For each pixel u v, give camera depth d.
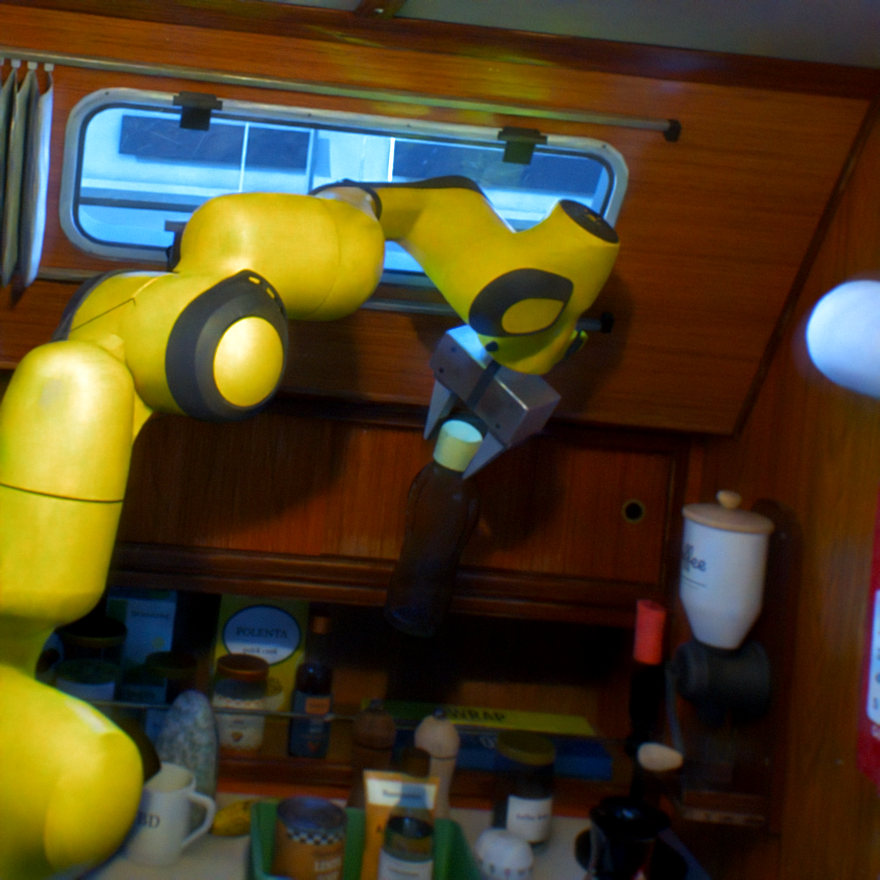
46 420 1.087
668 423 1.838
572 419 1.917
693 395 1.816
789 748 1.658
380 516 1.920
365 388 1.791
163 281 1.178
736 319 1.755
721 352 1.781
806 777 1.619
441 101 1.565
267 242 1.198
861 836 1.509
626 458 1.954
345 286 1.252
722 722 1.698
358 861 1.678
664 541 1.924
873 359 1.313
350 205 1.298
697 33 1.490
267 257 1.197
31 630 1.102
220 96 1.565
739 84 1.577
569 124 1.601
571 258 1.432
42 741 1.036
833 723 1.573
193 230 1.217
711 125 1.609
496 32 1.532
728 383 1.808
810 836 1.604
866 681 1.422
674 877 1.773
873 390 1.346
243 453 1.887
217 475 1.884
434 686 2.205
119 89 1.551
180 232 1.594
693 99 1.591
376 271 1.275
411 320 1.738
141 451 1.873
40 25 1.512
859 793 1.517
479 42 1.537
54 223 1.644
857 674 1.534
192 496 1.881
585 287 1.459
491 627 2.212
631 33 1.512
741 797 1.668
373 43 1.533
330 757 1.992
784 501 1.711
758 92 1.590
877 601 1.413
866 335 1.327
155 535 1.877
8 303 1.701
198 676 2.166
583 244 1.432
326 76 1.557
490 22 1.515
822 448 1.637
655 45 1.550
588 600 1.911
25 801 1.017
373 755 1.813
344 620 2.187
